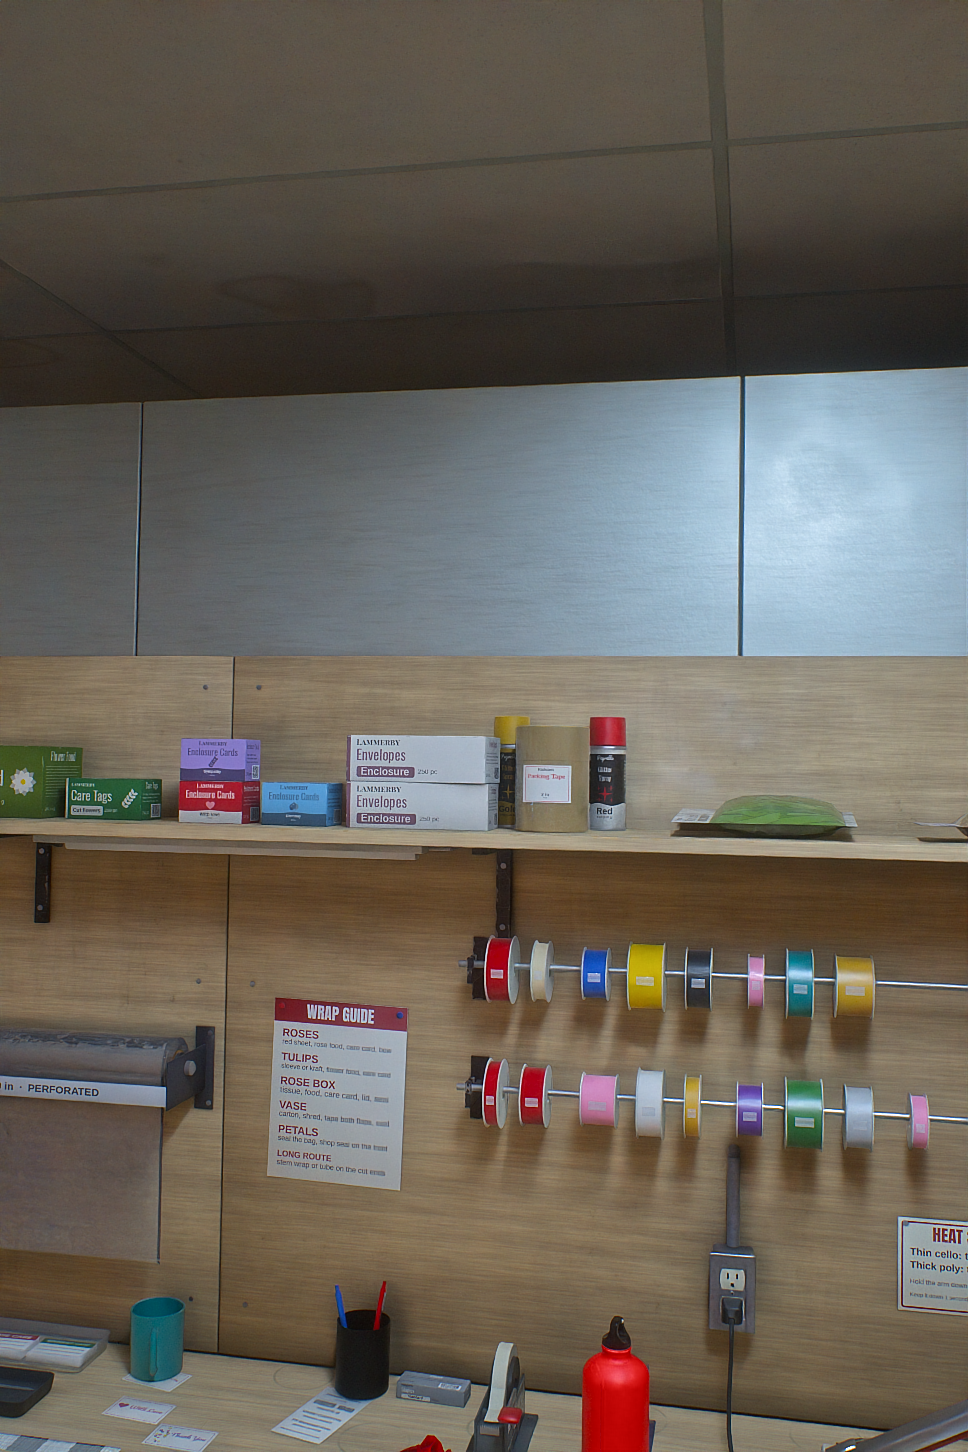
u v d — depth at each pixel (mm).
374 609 2130
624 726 1939
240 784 1938
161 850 1956
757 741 1964
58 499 2251
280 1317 2079
